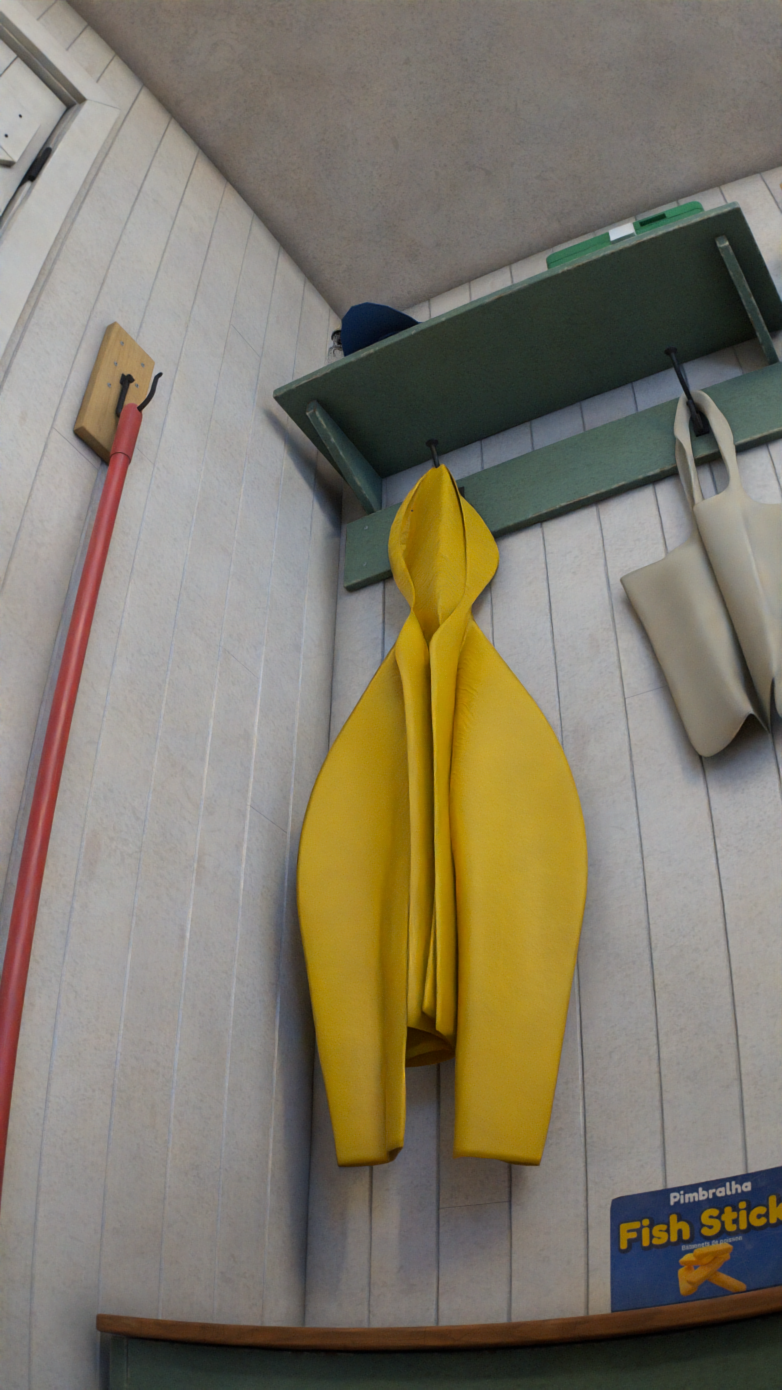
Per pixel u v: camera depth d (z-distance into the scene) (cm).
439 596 154.9
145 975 118.2
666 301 160.8
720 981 118.0
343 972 130.2
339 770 146.1
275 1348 82.8
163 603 141.6
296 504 181.7
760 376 158.0
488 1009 118.9
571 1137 117.2
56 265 139.7
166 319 161.6
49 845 111.5
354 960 131.1
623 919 128.5
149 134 172.9
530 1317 107.1
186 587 147.2
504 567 168.0
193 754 138.2
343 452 182.6
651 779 136.3
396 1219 122.2
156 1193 107.9
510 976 122.2
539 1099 114.3
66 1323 89.8
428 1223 119.9
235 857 139.5
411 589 161.3
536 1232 112.8
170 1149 112.2
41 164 139.9
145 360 149.9
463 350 170.7
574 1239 110.1
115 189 158.3
